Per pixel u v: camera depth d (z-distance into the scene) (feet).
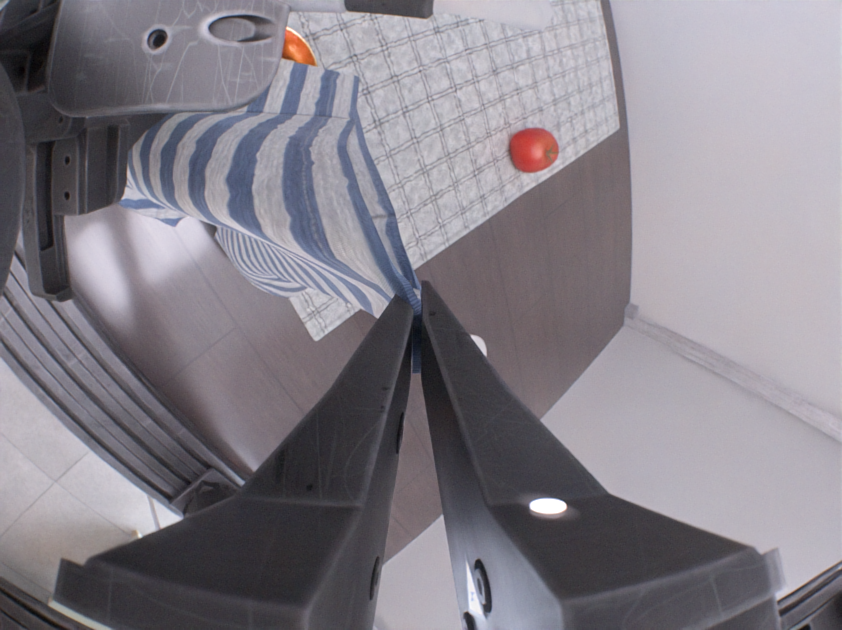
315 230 0.335
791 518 1.685
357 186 0.373
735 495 1.995
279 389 1.479
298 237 0.341
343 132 0.569
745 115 1.566
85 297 0.933
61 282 0.390
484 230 1.816
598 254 2.554
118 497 3.741
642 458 2.450
